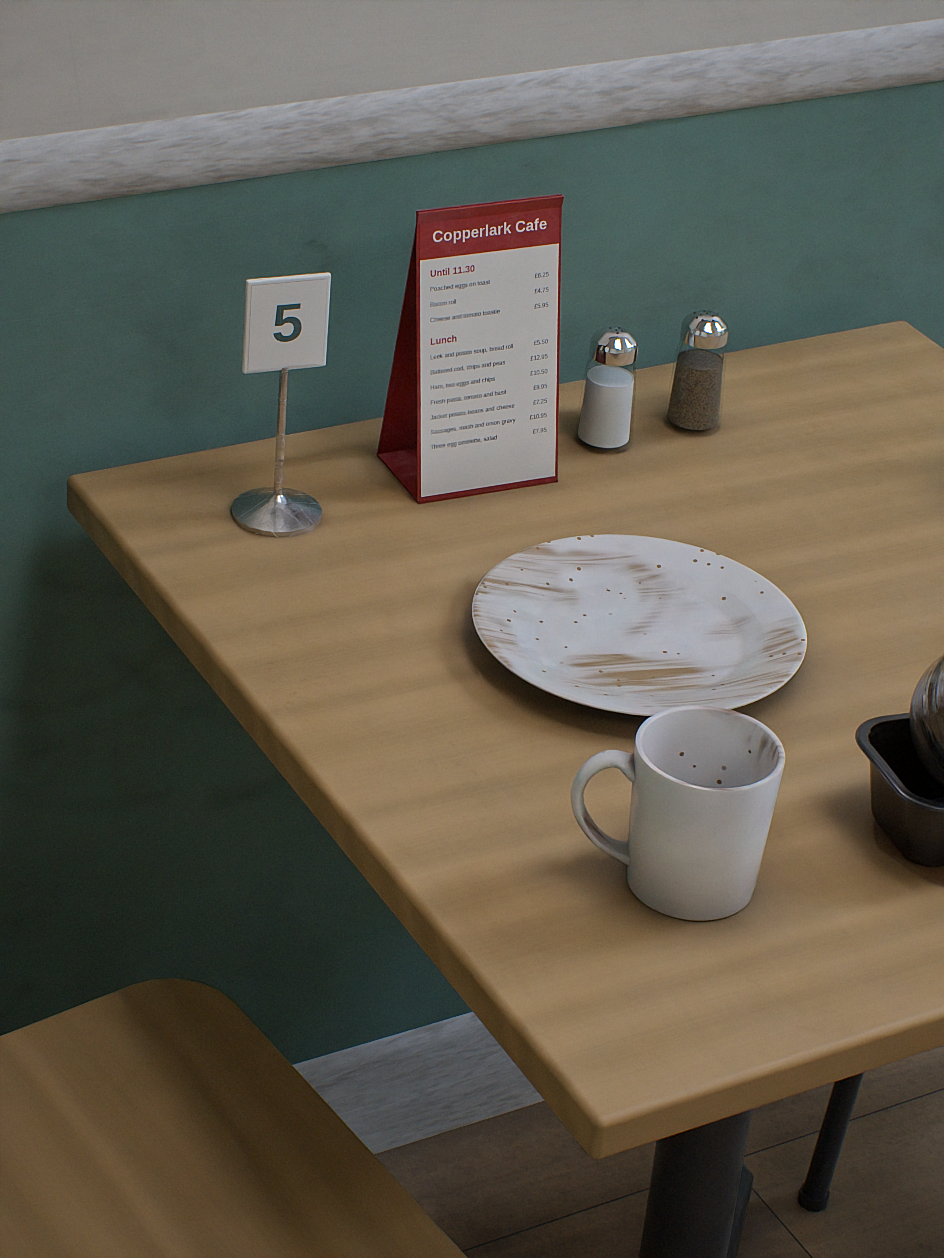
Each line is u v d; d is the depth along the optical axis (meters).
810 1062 1.488
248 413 2.011
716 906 1.568
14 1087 1.835
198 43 1.842
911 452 2.055
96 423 1.952
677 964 1.540
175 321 1.942
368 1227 1.755
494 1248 2.386
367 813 1.633
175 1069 1.862
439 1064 2.451
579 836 1.630
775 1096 1.488
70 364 1.918
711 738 1.594
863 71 2.119
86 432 1.952
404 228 1.995
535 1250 2.388
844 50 2.101
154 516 1.893
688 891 1.560
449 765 1.679
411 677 1.755
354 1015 2.377
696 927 1.568
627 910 1.576
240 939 2.268
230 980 2.286
